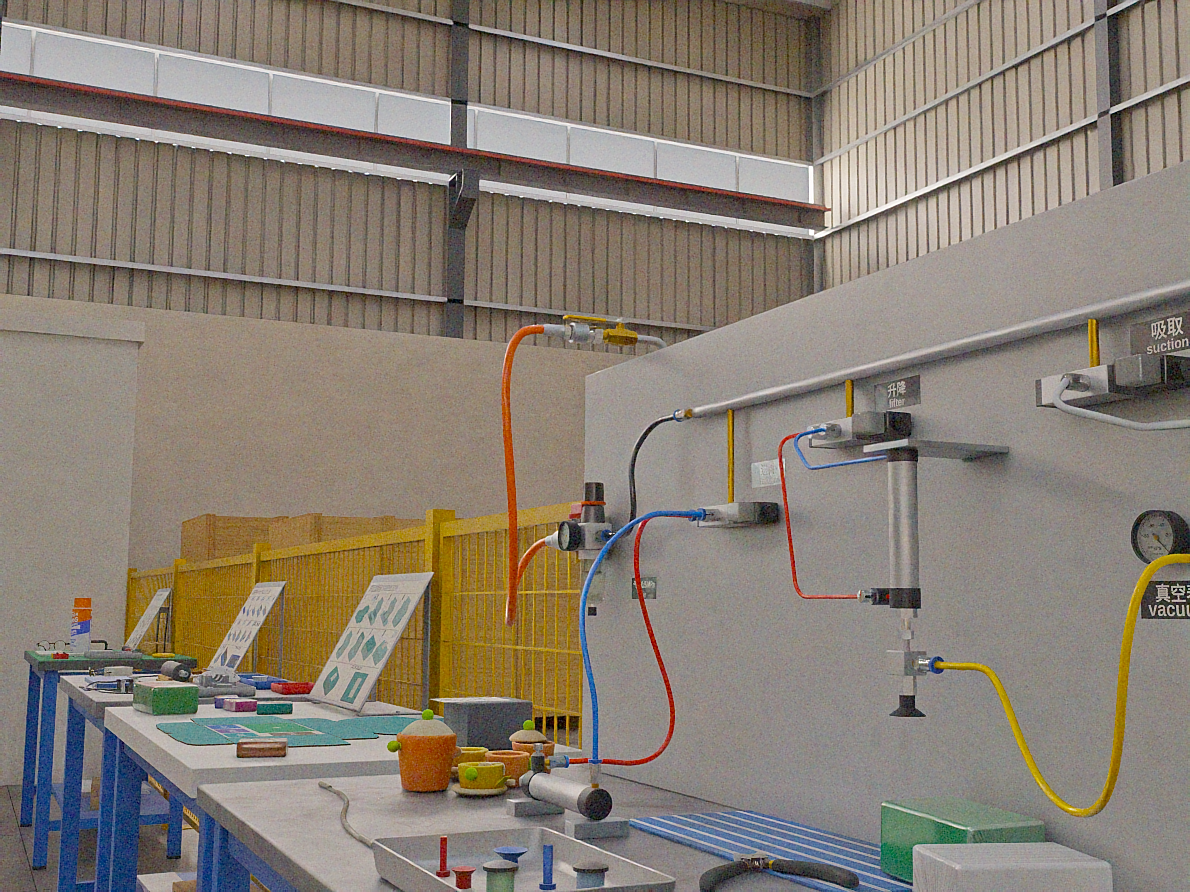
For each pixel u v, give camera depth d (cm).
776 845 126.8
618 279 1995.4
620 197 1952.9
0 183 1639.1
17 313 784.3
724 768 153.9
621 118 2029.4
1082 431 107.4
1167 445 99.8
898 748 125.9
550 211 1961.4
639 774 172.7
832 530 137.4
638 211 2002.6
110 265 1668.3
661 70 2068.9
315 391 1762.8
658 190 1985.9
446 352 1847.6
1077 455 107.8
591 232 1984.3
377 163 1811.3
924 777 122.4
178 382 1688.6
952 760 119.1
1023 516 112.8
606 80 2021.5
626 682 177.5
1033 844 96.1
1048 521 110.2
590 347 1963.6
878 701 129.0
